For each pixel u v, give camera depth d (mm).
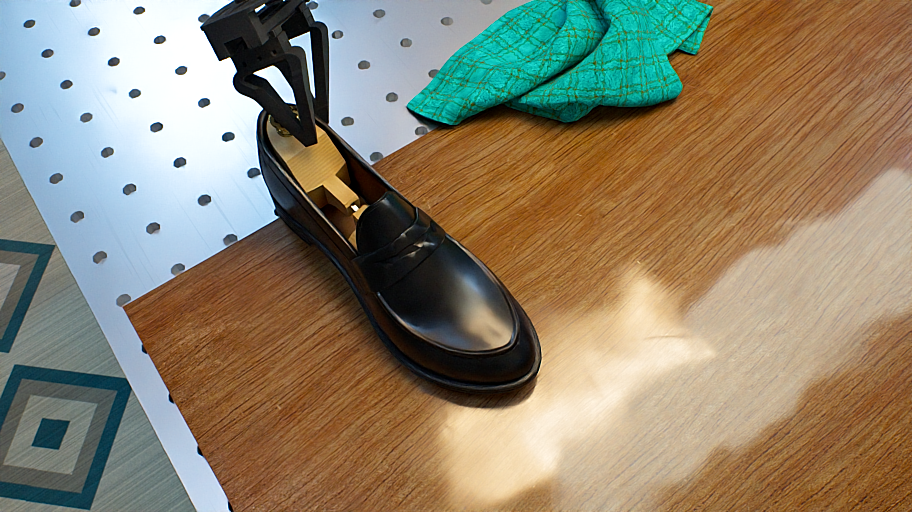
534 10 785
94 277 669
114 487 1450
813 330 631
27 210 1751
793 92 749
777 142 721
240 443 596
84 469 1468
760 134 726
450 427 598
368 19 809
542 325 638
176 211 700
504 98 718
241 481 582
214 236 686
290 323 643
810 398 604
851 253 664
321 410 607
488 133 733
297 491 578
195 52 792
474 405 606
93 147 736
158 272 670
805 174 703
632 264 663
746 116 736
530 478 579
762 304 643
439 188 705
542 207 692
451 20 810
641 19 722
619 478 577
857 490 570
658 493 572
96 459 1476
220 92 766
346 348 632
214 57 788
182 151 732
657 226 681
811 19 794
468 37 794
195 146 734
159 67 783
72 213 701
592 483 576
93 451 1484
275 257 674
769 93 749
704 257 665
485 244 676
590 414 601
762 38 783
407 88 763
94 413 1520
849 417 596
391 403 609
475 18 806
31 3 830
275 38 539
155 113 755
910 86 750
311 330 640
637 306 644
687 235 676
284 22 611
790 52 774
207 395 615
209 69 780
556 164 714
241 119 749
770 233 675
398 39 794
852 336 627
